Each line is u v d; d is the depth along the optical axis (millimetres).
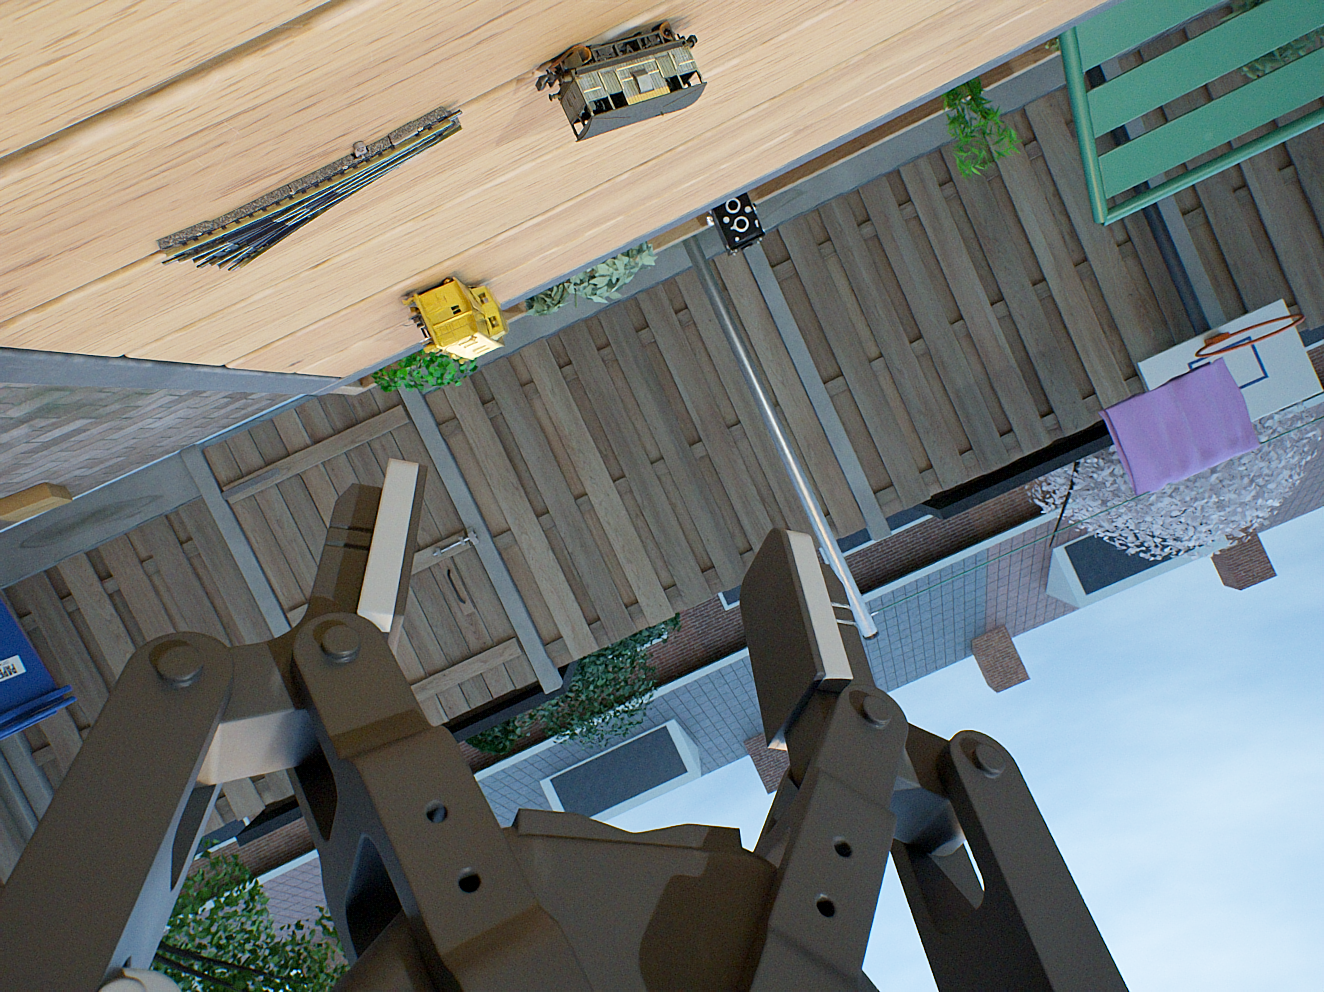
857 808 131
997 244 4618
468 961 100
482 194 445
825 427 4670
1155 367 4384
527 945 102
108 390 3214
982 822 143
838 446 4676
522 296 723
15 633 4144
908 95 668
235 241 351
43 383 433
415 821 110
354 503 158
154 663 121
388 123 325
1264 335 3954
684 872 122
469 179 416
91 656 4842
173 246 340
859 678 164
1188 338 4640
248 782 4845
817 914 117
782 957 109
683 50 350
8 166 258
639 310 4692
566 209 535
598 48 334
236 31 240
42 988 93
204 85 256
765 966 108
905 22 496
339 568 147
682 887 121
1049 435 4713
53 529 4772
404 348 716
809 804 129
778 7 389
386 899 130
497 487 4727
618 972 111
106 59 230
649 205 623
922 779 152
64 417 3298
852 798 132
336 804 134
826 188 4614
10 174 260
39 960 95
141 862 104
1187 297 4386
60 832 104
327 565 146
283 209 345
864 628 2949
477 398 4697
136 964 110
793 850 123
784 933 114
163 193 304
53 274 328
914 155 4600
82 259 326
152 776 110
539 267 653
